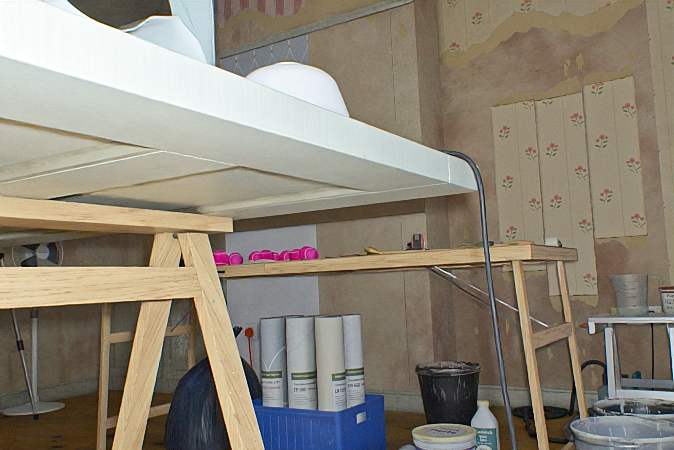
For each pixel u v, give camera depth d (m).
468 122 3.535
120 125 0.448
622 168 3.110
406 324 3.337
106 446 2.851
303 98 0.579
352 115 3.578
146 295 0.861
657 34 3.063
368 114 3.524
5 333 3.985
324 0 3.719
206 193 0.852
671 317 2.167
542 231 3.293
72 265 4.414
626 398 2.119
